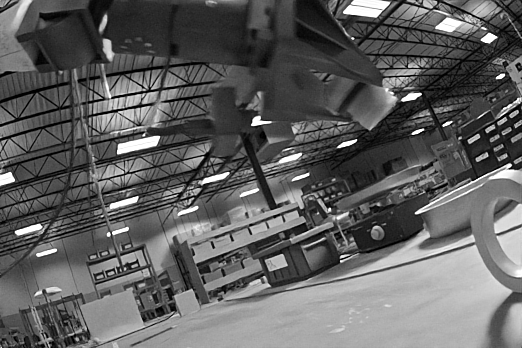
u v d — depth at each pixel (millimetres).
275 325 645
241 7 243
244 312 988
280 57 224
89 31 240
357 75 236
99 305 1657
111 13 226
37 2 217
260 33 219
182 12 235
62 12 212
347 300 602
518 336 171
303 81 301
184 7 235
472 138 1007
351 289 685
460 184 3805
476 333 229
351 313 502
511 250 370
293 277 1224
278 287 1305
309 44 235
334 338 417
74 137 359
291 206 2228
